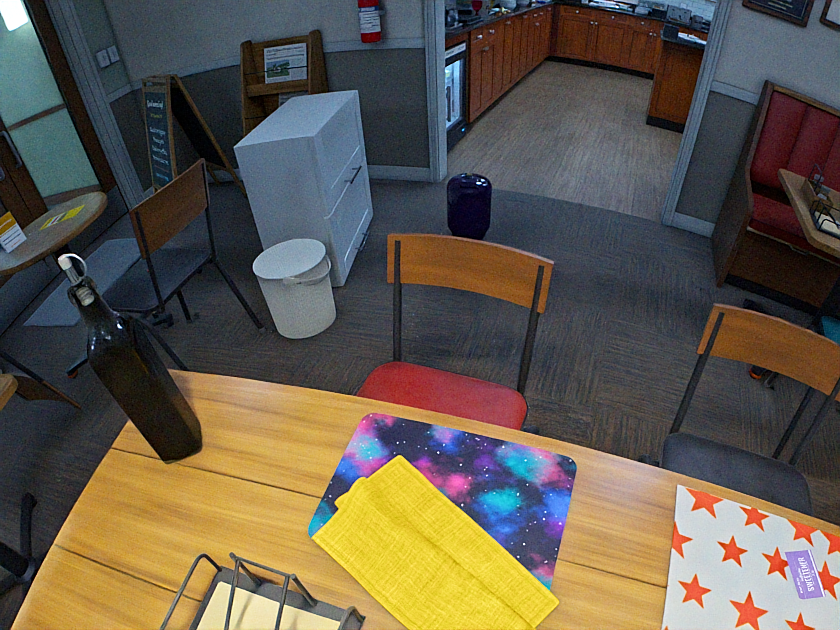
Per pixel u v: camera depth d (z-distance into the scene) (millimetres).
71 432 1799
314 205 1735
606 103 3689
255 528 545
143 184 2657
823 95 1436
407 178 2651
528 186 2632
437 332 1984
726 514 554
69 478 1693
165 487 570
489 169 2747
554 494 562
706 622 499
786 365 820
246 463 583
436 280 905
